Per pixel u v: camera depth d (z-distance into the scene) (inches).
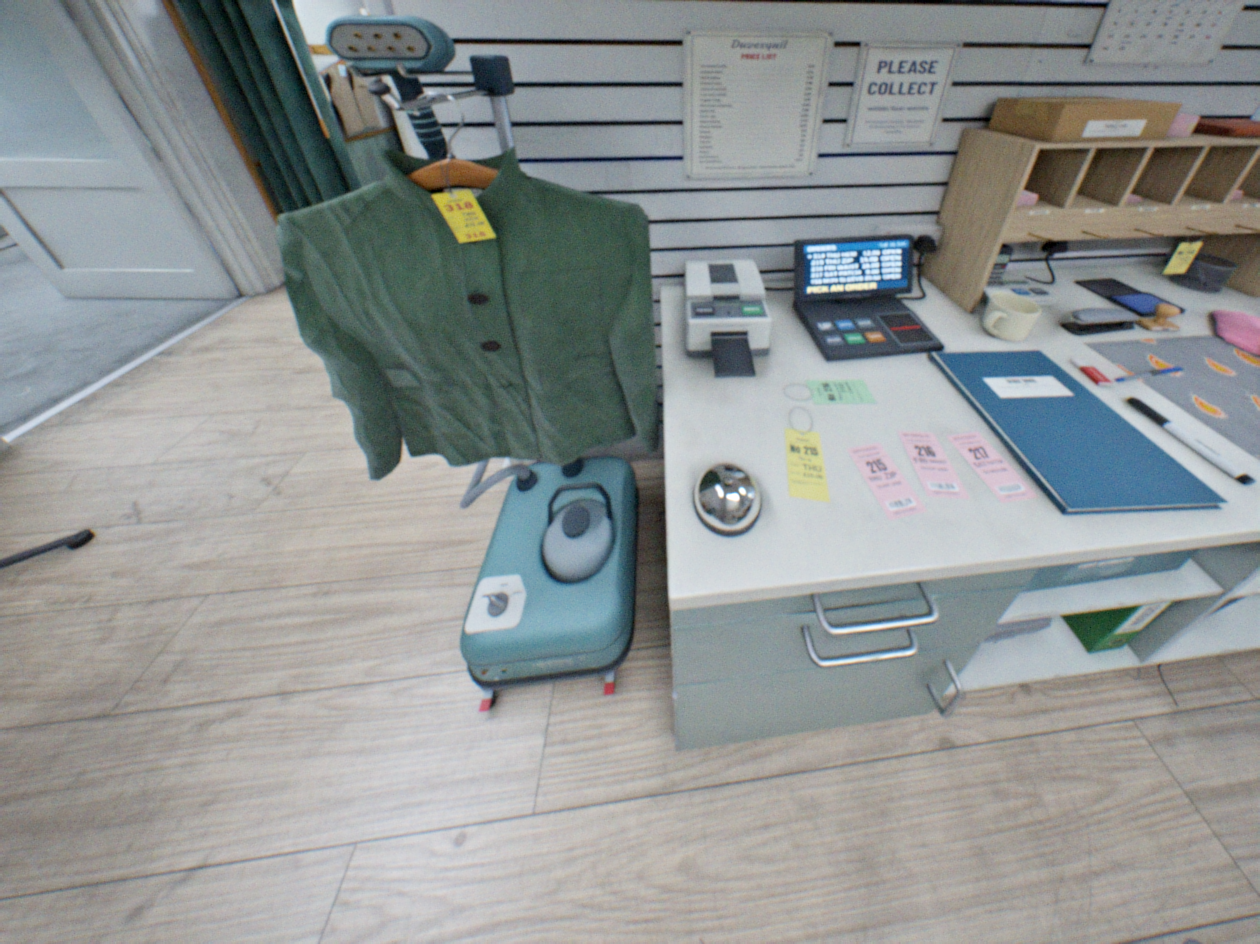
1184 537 18.32
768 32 29.25
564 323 21.77
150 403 57.46
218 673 32.35
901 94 32.19
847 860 24.90
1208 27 32.14
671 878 24.33
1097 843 25.47
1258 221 32.79
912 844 25.42
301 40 78.11
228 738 29.27
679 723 24.59
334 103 104.34
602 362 24.21
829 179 35.14
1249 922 23.16
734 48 29.50
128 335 71.41
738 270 32.59
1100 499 19.29
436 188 19.33
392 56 21.12
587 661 29.76
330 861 24.81
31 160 69.11
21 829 25.79
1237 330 31.04
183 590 37.36
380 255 20.00
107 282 80.37
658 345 42.35
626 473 40.17
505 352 22.42
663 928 22.94
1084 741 29.28
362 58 21.07
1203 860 24.95
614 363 23.86
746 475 19.71
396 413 24.71
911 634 19.72
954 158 35.38
